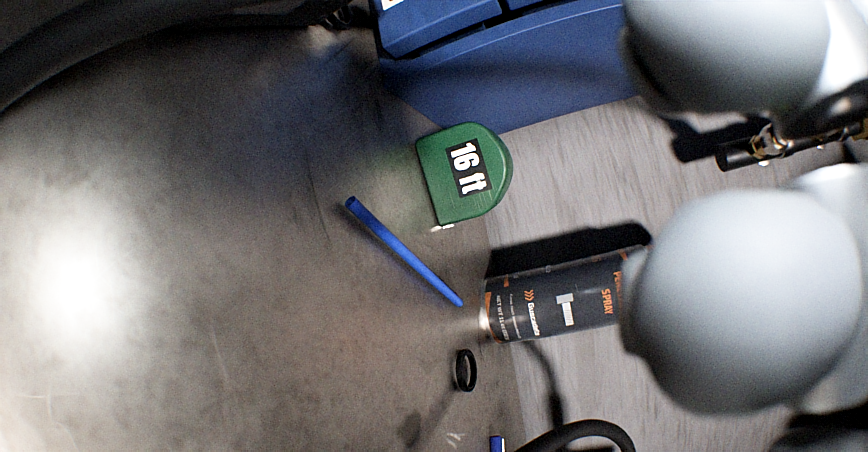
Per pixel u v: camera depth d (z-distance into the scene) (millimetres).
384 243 163
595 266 246
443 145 216
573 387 317
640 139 288
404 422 137
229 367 73
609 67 213
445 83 212
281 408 84
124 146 55
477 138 207
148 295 57
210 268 76
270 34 112
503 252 355
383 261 158
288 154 114
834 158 159
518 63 199
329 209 130
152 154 63
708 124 251
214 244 79
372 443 114
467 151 211
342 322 121
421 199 216
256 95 102
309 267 112
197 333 67
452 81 211
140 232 58
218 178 84
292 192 113
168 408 52
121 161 54
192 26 71
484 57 186
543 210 336
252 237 92
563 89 247
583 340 315
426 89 216
